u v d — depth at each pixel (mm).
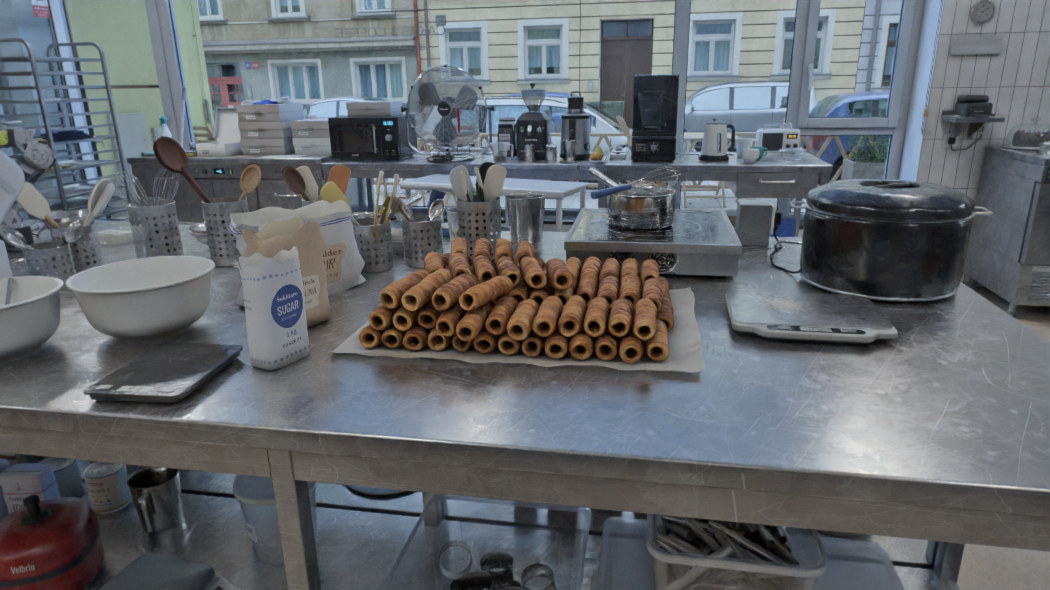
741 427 1002
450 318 1245
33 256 1690
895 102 4456
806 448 943
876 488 881
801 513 919
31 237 2218
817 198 1590
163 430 1068
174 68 5324
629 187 1834
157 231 1914
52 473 1822
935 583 1600
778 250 1959
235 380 1192
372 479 1032
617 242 1690
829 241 1559
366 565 1694
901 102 4470
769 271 1787
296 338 1259
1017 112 4092
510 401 1096
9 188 1568
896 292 1500
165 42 5273
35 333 1290
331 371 1222
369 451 1009
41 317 1295
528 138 4284
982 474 875
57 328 1358
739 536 1236
